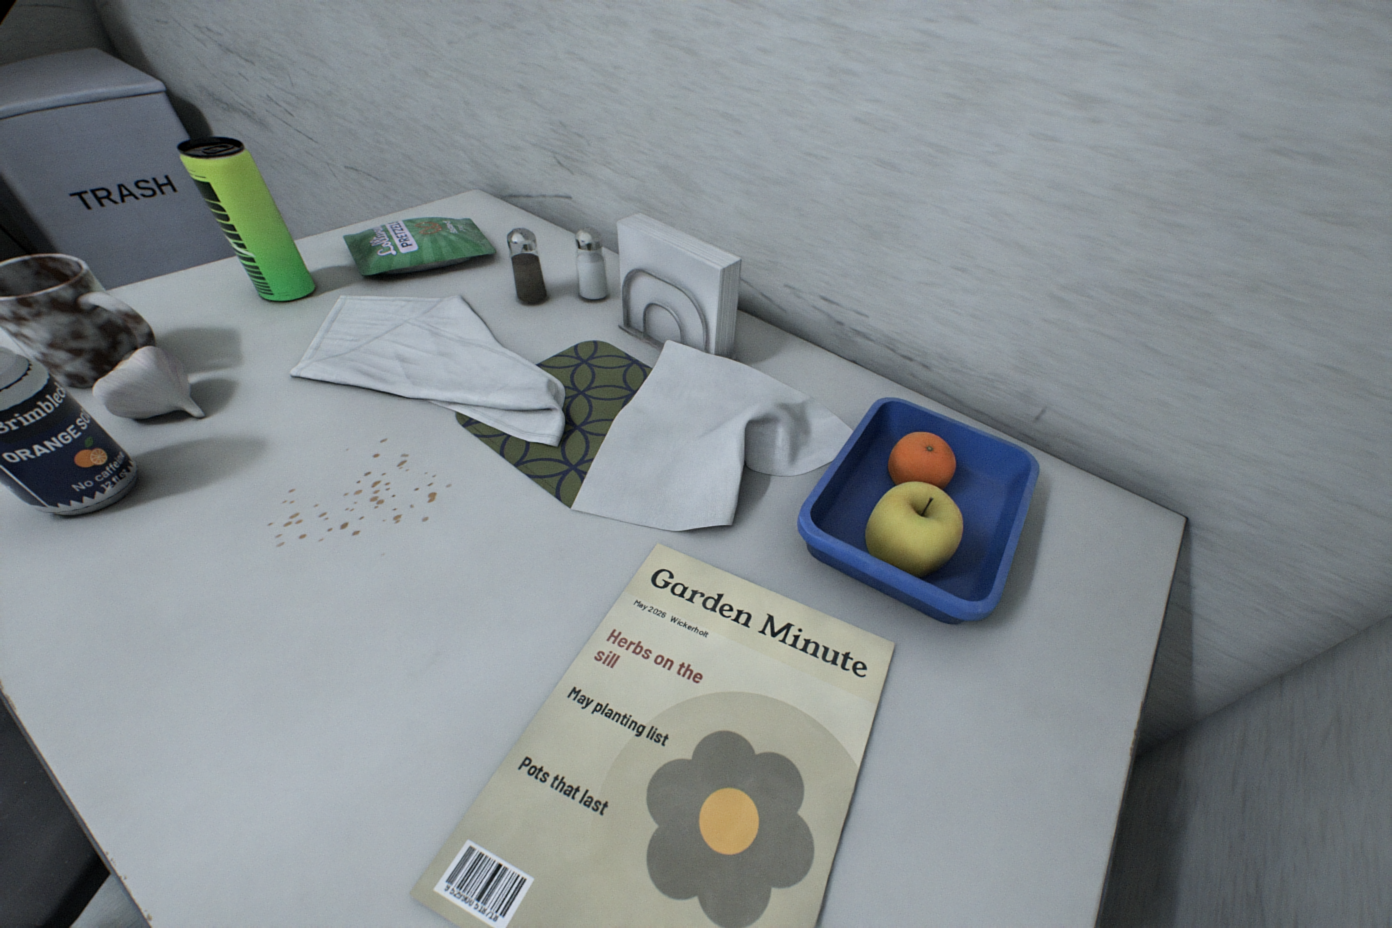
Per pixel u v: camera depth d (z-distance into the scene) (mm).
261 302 690
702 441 577
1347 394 481
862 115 575
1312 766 536
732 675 424
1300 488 536
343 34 983
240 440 541
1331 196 425
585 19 698
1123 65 449
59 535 458
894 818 373
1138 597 512
